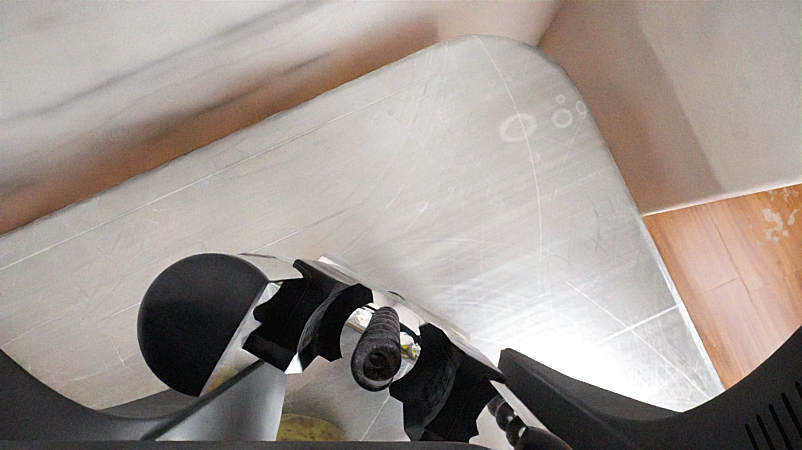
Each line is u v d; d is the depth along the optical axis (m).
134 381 0.257
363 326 0.202
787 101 0.240
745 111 0.267
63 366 0.257
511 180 0.266
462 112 0.268
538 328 0.261
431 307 0.261
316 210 0.264
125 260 0.261
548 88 0.269
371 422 0.257
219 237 0.262
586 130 0.268
